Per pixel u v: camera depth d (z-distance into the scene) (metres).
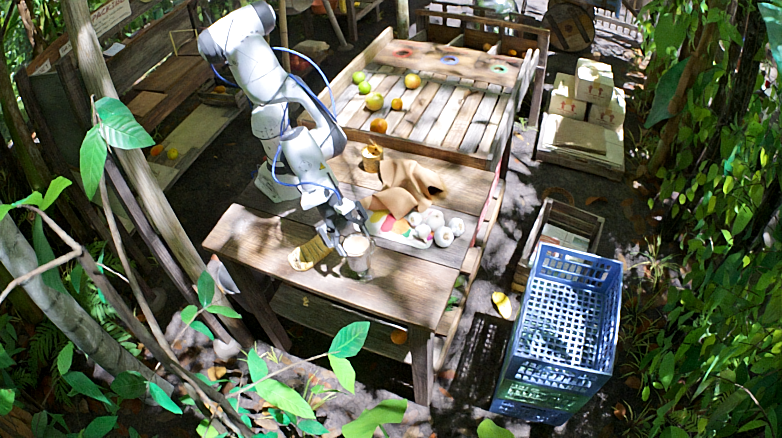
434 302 1.206
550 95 3.107
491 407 1.712
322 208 1.096
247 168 2.858
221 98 2.836
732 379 0.481
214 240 1.377
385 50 2.219
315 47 3.479
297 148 1.021
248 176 2.804
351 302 1.217
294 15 4.679
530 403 1.555
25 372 1.393
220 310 0.982
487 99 1.877
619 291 1.401
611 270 1.521
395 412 1.124
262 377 0.620
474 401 1.808
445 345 1.709
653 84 3.081
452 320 1.761
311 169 1.047
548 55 3.765
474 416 1.761
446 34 2.776
